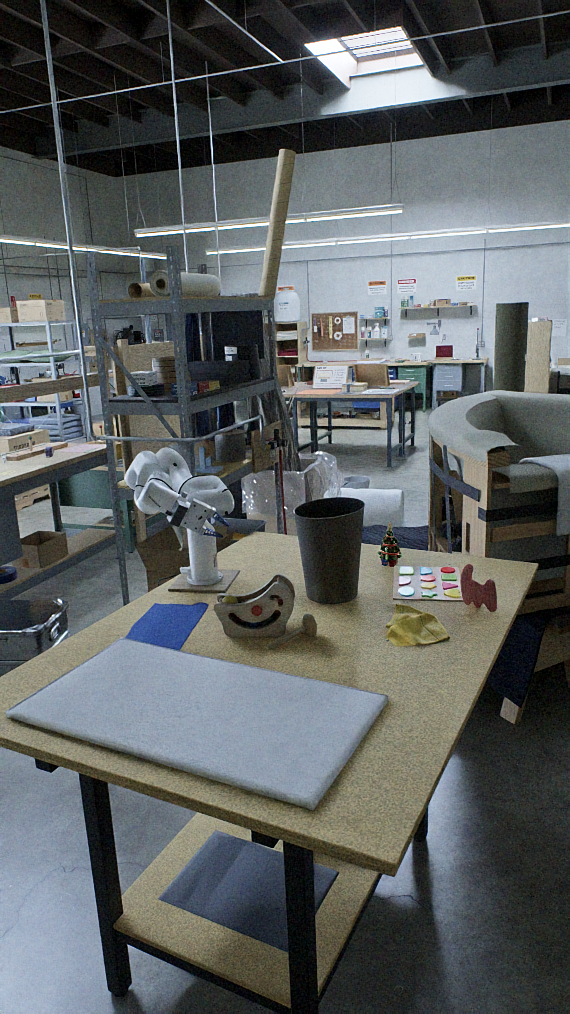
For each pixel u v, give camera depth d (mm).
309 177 13016
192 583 2445
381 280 13030
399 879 2336
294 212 13279
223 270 14075
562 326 12148
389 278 12972
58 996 1980
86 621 4452
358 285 13205
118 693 1734
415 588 2342
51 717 1641
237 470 4142
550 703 3324
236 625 2037
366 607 2224
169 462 2584
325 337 13661
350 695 1681
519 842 2474
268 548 2824
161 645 2016
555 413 4231
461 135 11946
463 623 2083
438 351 12617
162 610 2260
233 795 1378
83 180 13479
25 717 1646
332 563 2203
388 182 12551
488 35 8339
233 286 14087
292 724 1572
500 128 11714
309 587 2275
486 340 12648
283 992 1685
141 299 3470
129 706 1673
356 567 2266
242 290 14041
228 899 1960
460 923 2160
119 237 14651
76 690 1756
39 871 2435
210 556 2433
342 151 12693
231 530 4928
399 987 1964
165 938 1846
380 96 10040
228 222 9068
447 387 12532
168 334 14862
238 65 9085
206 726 1578
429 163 12234
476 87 9586
